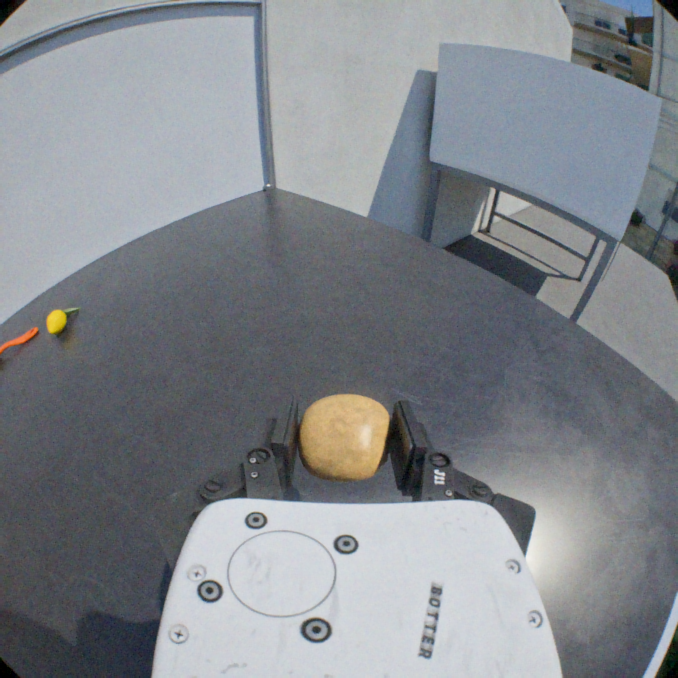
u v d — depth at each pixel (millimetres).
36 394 299
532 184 985
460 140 1110
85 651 89
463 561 58
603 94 511
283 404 140
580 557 176
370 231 632
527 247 2235
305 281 488
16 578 108
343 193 1172
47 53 177
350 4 580
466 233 2233
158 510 81
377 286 479
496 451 276
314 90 783
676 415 269
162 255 580
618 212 742
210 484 95
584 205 850
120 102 413
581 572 164
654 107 373
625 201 694
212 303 448
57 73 237
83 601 131
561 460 259
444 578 54
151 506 81
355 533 69
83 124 379
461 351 379
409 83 989
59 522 183
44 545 157
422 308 441
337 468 130
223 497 92
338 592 51
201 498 92
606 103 527
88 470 238
